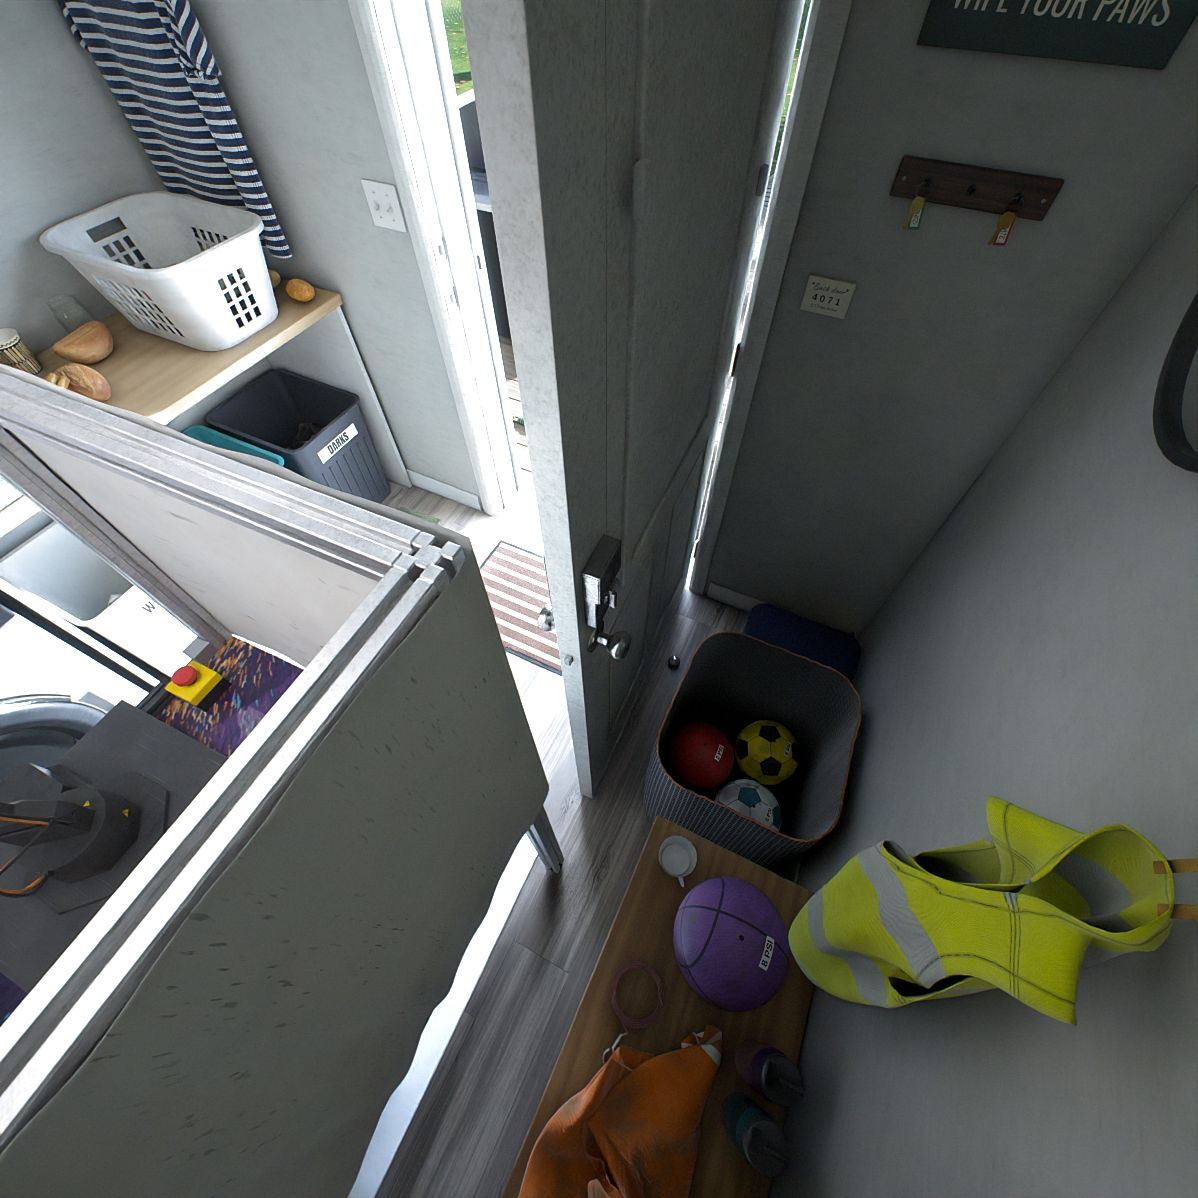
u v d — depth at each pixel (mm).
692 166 651
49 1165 262
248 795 325
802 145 1012
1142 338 831
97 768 980
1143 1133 394
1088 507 797
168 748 1001
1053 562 834
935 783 936
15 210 1489
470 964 1312
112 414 552
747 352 1358
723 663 1704
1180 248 822
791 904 1187
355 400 2145
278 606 856
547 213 400
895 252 1085
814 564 1826
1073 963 364
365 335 1959
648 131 489
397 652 384
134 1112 304
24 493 790
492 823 754
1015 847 434
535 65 334
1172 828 466
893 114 939
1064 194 920
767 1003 1088
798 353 1321
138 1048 282
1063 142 877
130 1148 309
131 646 1699
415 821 515
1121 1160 402
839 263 1142
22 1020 264
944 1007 675
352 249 1690
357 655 379
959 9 815
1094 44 784
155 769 979
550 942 1533
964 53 853
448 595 418
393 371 2040
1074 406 972
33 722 1229
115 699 1426
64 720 1286
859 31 884
